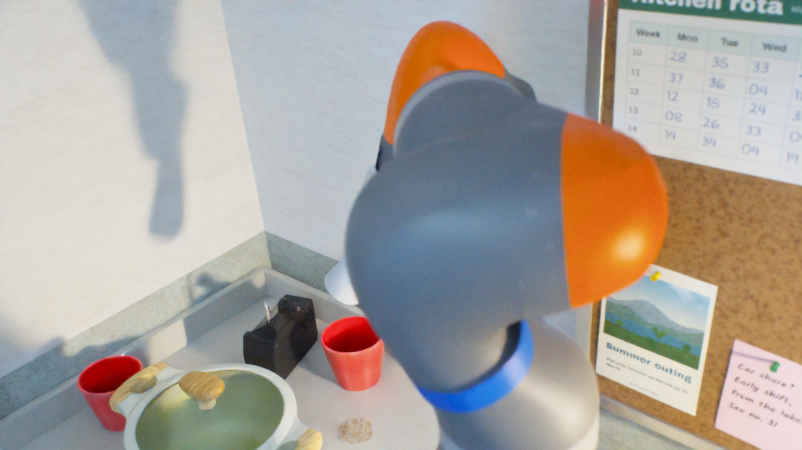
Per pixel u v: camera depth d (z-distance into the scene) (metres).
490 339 0.604
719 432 1.121
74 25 1.291
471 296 0.554
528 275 0.542
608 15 0.956
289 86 1.441
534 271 0.541
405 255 0.550
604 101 1.010
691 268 1.033
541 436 0.653
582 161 0.541
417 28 1.182
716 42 0.884
